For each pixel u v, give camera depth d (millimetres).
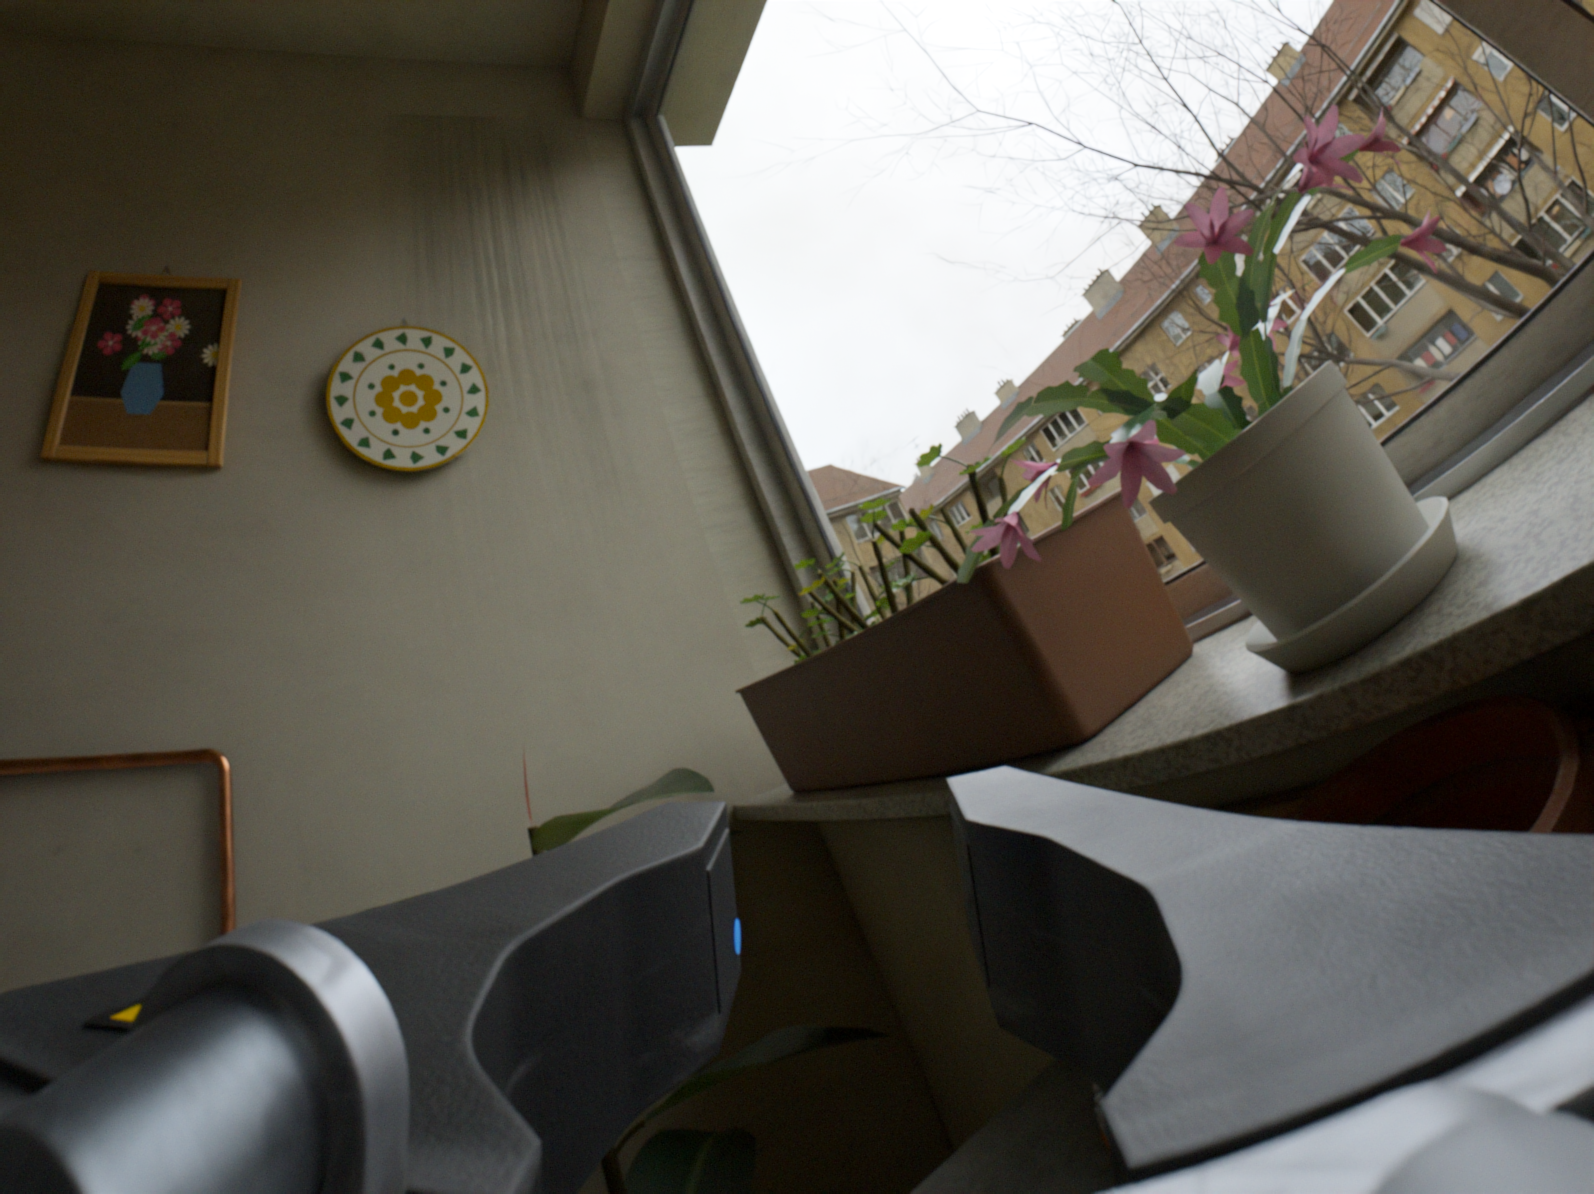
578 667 715
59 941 250
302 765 487
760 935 465
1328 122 259
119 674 472
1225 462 268
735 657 786
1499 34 305
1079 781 258
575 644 742
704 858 52
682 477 1019
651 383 1155
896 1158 278
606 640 760
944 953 381
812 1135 291
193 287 940
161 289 912
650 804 582
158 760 413
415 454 884
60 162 995
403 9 1560
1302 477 247
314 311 1024
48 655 445
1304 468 248
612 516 926
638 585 844
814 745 521
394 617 686
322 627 636
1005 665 355
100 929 273
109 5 1246
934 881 421
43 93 1086
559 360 1133
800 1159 272
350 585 698
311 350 965
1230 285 310
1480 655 135
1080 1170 107
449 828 489
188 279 944
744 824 583
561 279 1280
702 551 919
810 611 606
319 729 530
